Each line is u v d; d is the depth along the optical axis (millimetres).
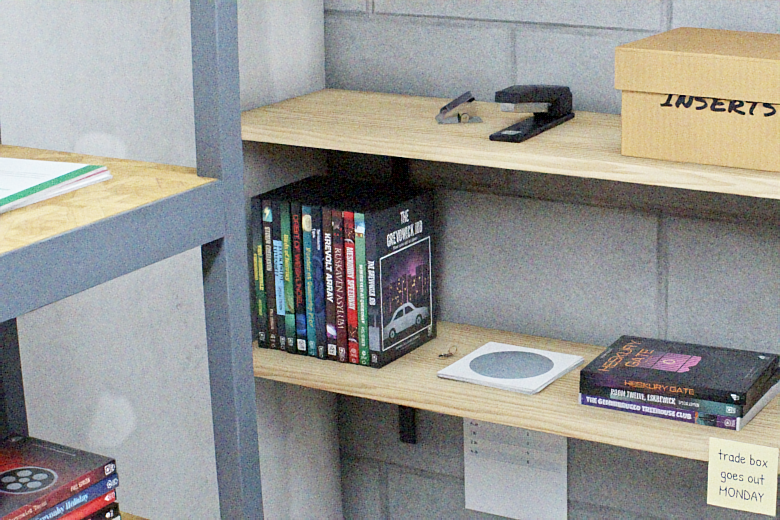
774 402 1828
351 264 1905
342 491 2252
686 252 1943
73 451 1454
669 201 1937
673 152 1683
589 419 1775
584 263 2005
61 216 1246
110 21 1711
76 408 1729
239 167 1392
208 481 1966
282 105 1980
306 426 2156
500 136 1771
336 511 2246
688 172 1643
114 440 1794
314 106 1973
